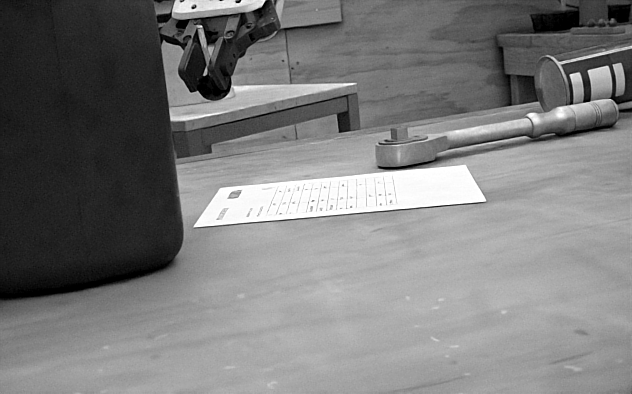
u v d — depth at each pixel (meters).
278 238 0.683
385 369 0.432
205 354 0.473
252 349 0.474
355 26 3.167
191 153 1.377
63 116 0.577
